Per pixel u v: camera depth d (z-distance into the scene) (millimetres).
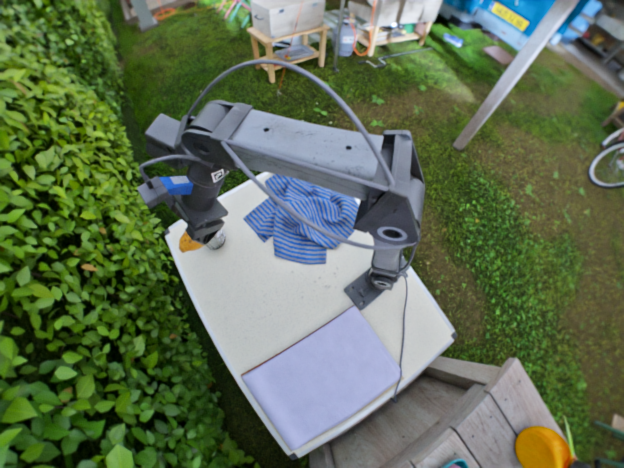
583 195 1656
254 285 617
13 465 161
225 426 1007
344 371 526
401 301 609
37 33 617
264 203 703
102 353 398
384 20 1803
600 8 2688
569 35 3242
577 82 2677
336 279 629
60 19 992
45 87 474
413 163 258
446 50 2410
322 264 643
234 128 235
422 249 1402
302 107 1800
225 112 257
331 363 533
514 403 372
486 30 2918
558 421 955
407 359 552
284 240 653
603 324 1186
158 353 691
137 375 528
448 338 571
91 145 695
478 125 1426
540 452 273
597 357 1094
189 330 1084
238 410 1046
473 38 2707
